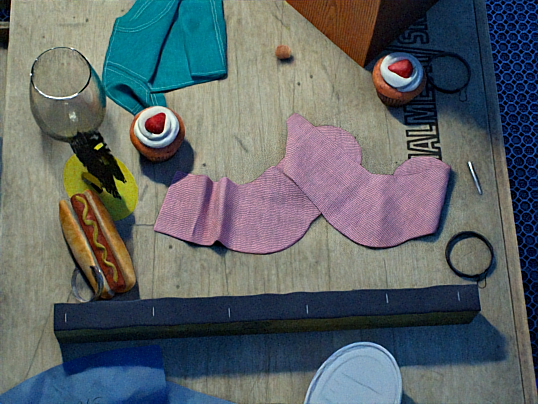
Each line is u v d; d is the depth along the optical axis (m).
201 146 1.516
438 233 1.481
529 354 1.422
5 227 1.458
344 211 1.484
